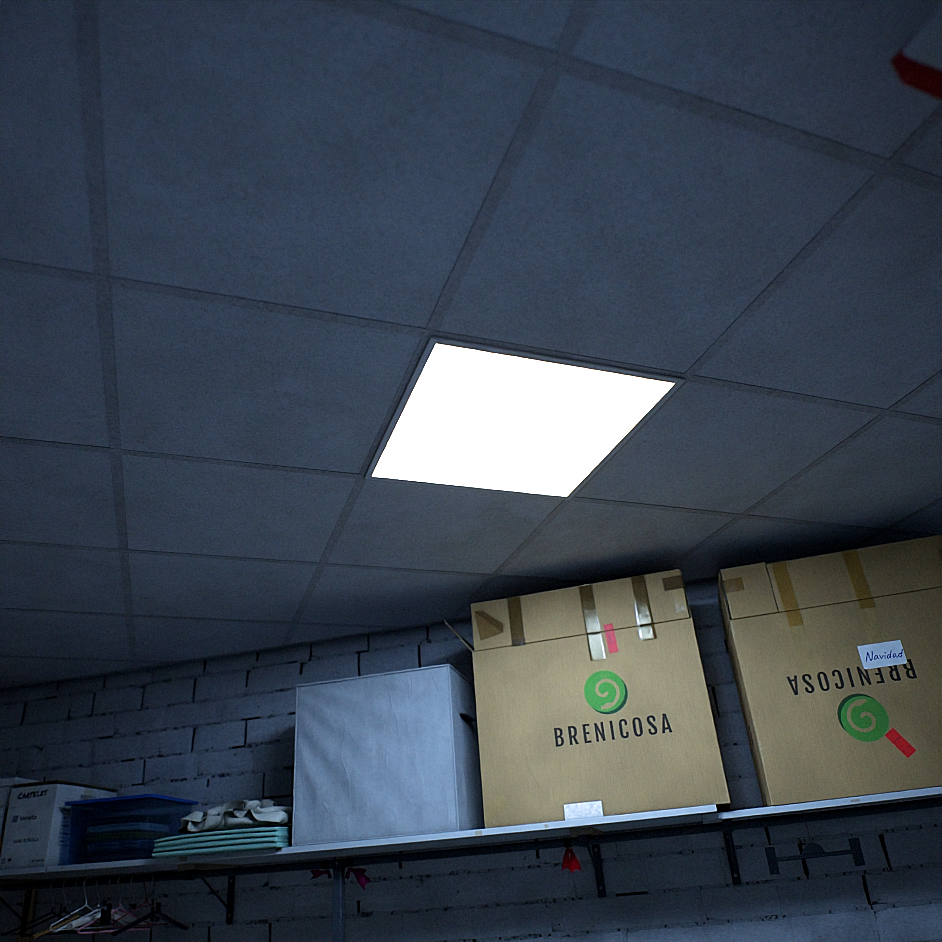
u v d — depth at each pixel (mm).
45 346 1487
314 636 3165
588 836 2360
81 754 3301
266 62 1021
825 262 1436
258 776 3040
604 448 1974
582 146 1175
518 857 2650
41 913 3024
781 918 2363
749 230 1353
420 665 3089
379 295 1434
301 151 1147
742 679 2399
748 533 2544
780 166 1233
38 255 1284
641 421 1869
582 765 2376
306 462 1944
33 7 931
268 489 2053
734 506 2351
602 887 2534
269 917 2785
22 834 2795
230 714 3195
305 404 1722
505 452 1957
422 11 977
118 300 1393
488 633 2655
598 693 2460
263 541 2332
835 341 1653
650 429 1921
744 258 1413
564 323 1542
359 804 2509
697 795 2248
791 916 2357
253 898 2831
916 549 2416
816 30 1031
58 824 2809
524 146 1167
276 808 2640
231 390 1656
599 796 2323
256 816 2561
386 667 3101
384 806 2485
